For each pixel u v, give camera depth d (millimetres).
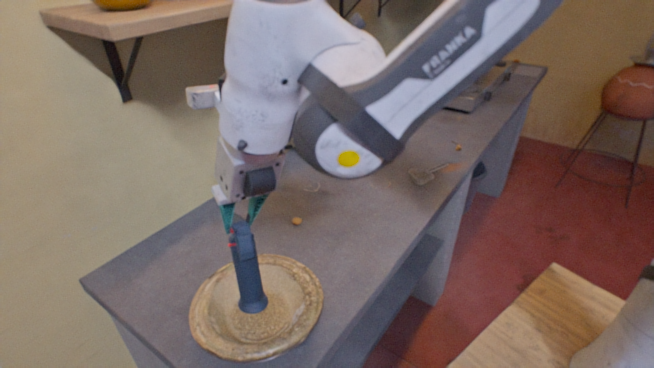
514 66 2025
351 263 854
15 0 598
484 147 1292
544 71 1949
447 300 1749
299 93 413
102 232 843
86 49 700
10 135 649
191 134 951
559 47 2484
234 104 406
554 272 774
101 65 729
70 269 811
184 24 603
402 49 298
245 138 428
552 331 662
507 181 2554
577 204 2332
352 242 911
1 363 761
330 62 358
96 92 738
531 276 1861
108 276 834
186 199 1006
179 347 689
